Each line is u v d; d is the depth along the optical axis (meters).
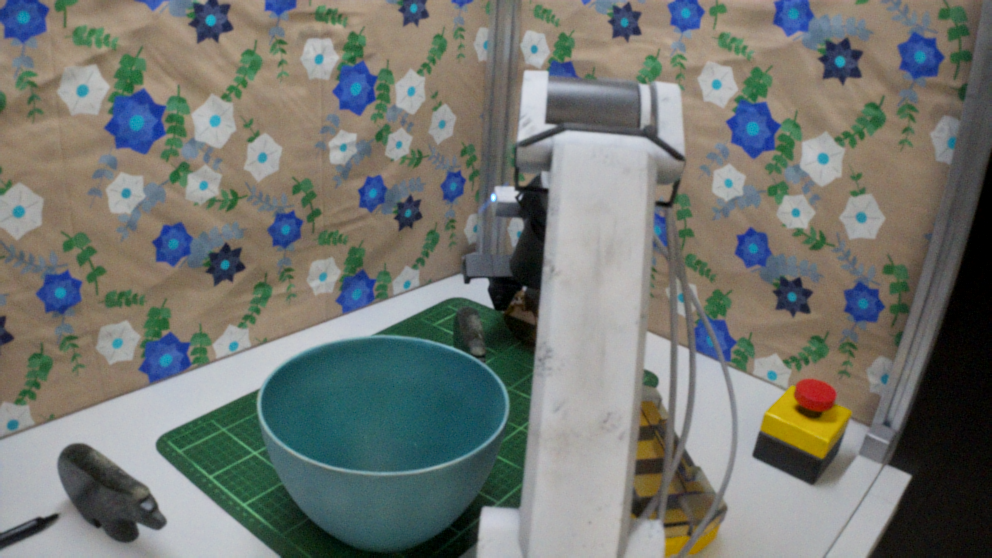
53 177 0.596
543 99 0.409
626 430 0.343
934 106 0.600
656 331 0.899
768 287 0.776
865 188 0.670
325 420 0.607
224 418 0.692
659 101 0.407
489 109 0.958
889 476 0.652
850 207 0.687
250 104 0.720
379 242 0.911
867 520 0.595
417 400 0.627
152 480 0.602
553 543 0.337
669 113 0.403
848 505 0.610
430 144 0.918
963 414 2.195
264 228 0.782
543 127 0.399
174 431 0.666
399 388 0.628
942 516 1.737
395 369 0.625
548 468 0.342
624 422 0.344
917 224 0.641
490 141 0.979
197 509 0.576
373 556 0.543
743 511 0.606
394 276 0.949
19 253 0.593
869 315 0.699
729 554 0.558
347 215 0.860
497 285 0.792
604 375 0.347
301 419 0.587
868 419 0.724
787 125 0.712
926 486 1.858
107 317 0.677
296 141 0.775
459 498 0.495
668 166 0.389
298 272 0.835
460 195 0.988
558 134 0.393
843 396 0.740
